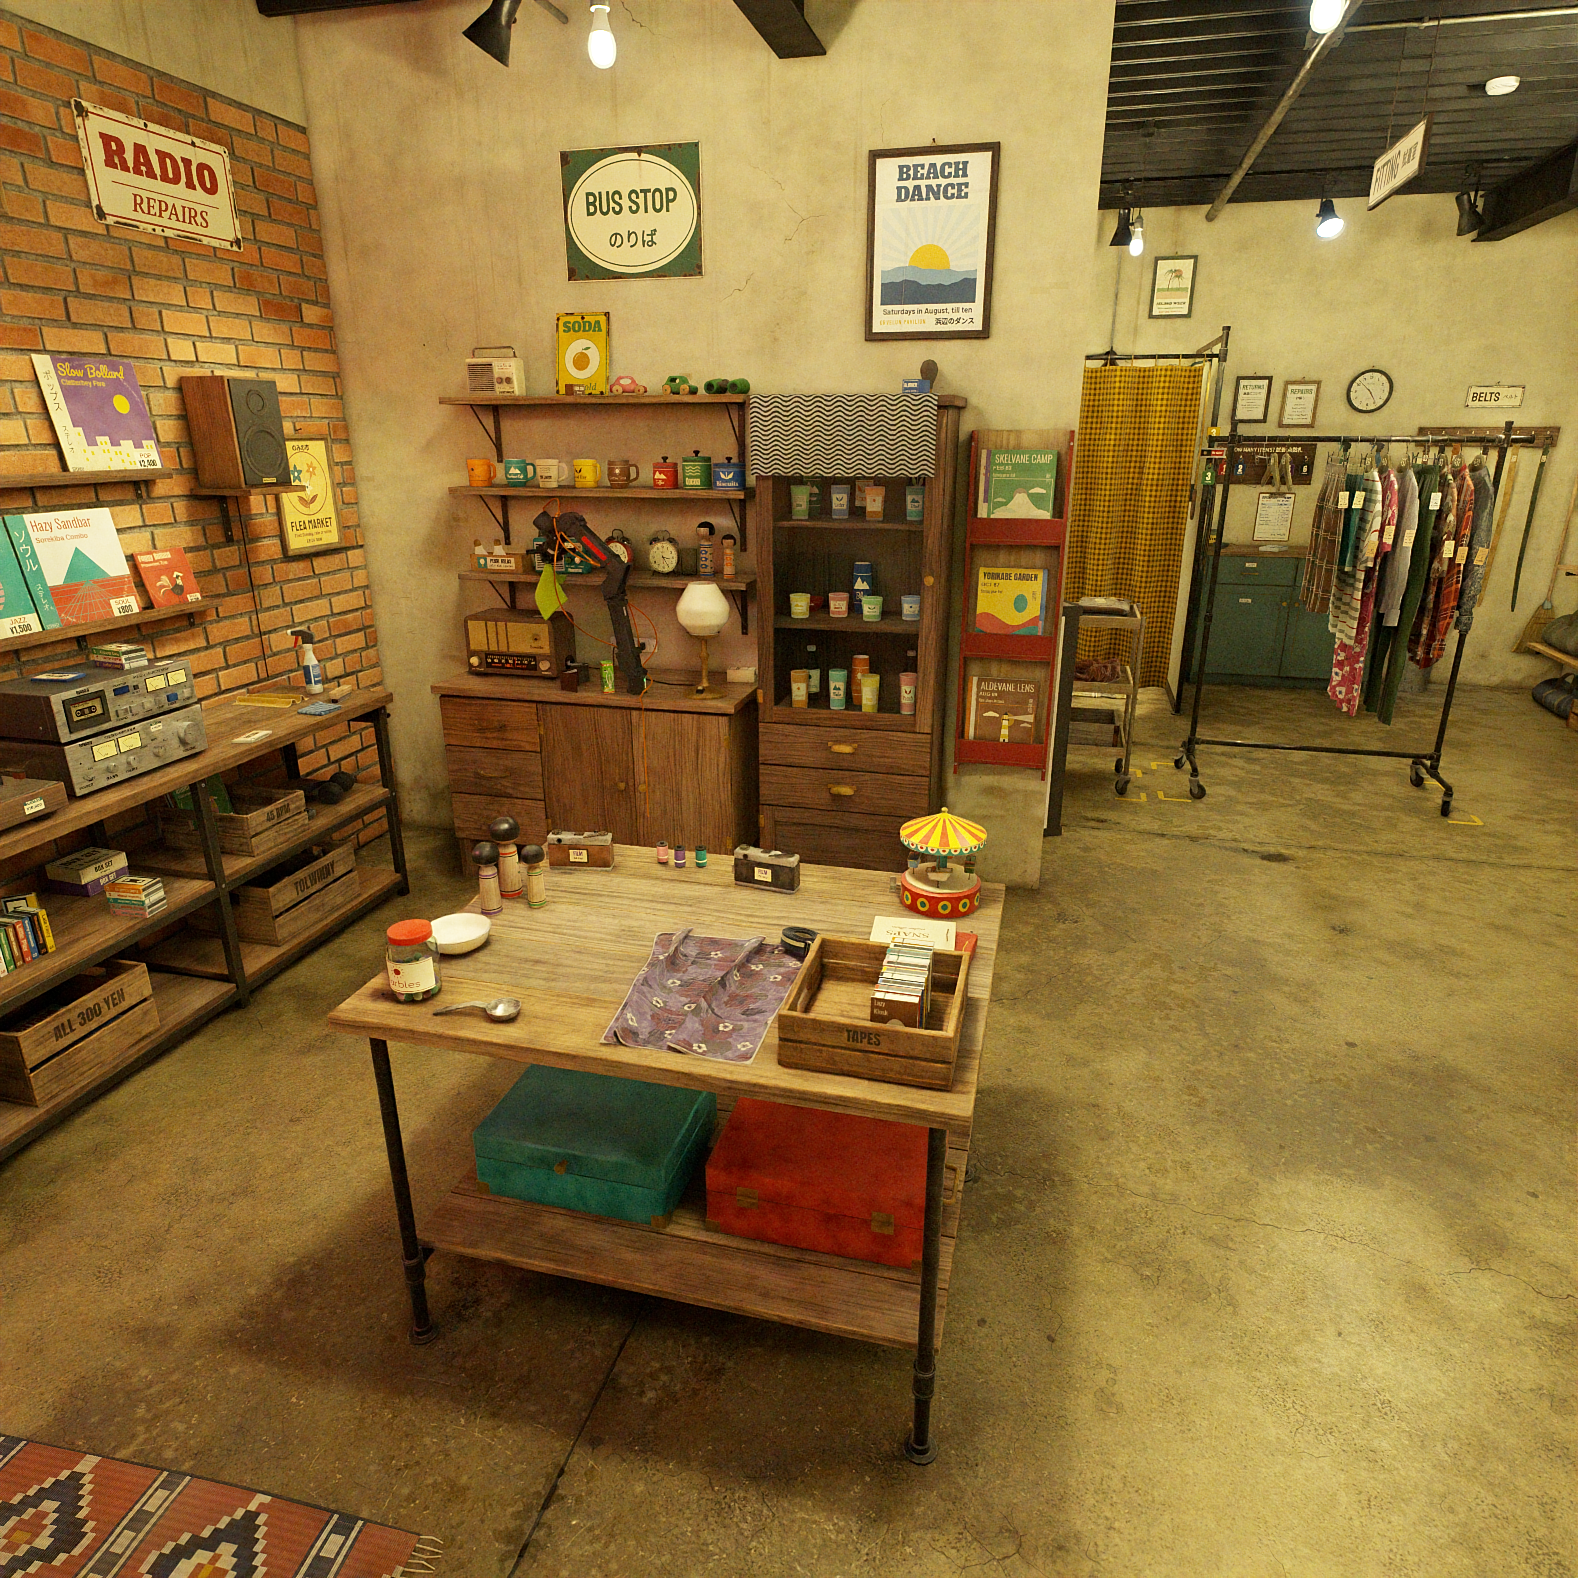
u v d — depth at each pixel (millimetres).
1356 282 6282
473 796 3787
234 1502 1643
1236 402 6640
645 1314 1997
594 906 2064
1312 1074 2735
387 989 1760
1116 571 6038
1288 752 5439
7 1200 2293
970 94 3067
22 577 2706
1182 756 5149
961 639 3500
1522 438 4187
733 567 3571
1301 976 3222
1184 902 3724
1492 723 5967
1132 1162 2408
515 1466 1705
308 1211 2260
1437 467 4141
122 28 2884
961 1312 2001
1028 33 2982
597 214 3440
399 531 4014
